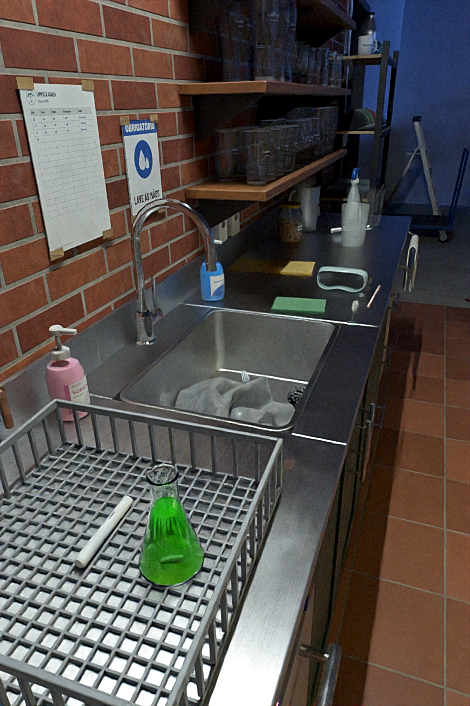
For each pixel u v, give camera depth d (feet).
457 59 22.130
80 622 1.918
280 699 2.119
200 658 1.550
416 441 7.700
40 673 1.441
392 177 25.072
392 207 24.439
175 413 3.203
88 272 3.600
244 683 1.703
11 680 1.711
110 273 3.859
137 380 3.603
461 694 4.420
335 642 4.871
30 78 2.828
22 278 3.009
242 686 1.695
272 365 4.856
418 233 19.600
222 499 2.498
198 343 4.534
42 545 2.255
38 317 3.183
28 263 3.038
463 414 8.328
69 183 3.255
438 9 21.623
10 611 1.967
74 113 3.209
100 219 3.616
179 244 4.882
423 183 24.697
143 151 4.023
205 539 2.247
